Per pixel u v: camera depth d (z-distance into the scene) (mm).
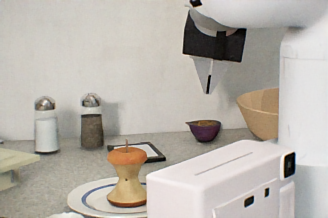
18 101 1017
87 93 937
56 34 1007
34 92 1019
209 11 551
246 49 1065
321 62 572
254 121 861
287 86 597
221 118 1081
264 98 1008
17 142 997
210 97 1070
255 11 534
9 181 762
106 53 1026
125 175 670
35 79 1015
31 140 1009
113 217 619
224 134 1026
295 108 592
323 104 579
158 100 1056
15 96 1015
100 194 711
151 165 851
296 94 589
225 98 1075
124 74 1038
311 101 581
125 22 1022
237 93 1077
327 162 580
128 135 1032
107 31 1020
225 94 1074
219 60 846
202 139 968
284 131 610
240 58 837
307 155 590
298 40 584
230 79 1070
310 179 573
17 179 773
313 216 579
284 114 607
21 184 776
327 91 576
